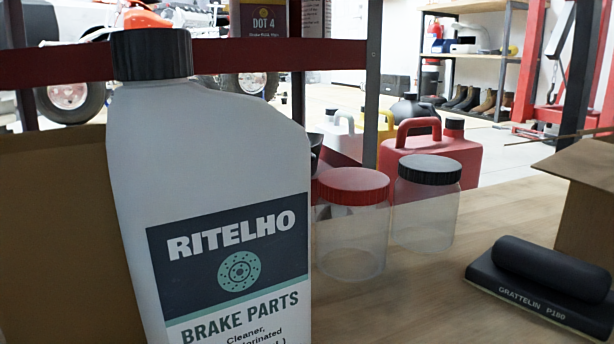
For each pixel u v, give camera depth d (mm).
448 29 3171
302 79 1097
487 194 579
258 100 189
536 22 1834
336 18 5069
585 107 695
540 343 265
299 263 222
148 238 167
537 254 311
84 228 223
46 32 2906
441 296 332
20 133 255
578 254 374
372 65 710
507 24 2164
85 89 2336
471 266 347
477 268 343
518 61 2293
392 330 291
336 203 336
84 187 216
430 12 2893
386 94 3945
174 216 172
